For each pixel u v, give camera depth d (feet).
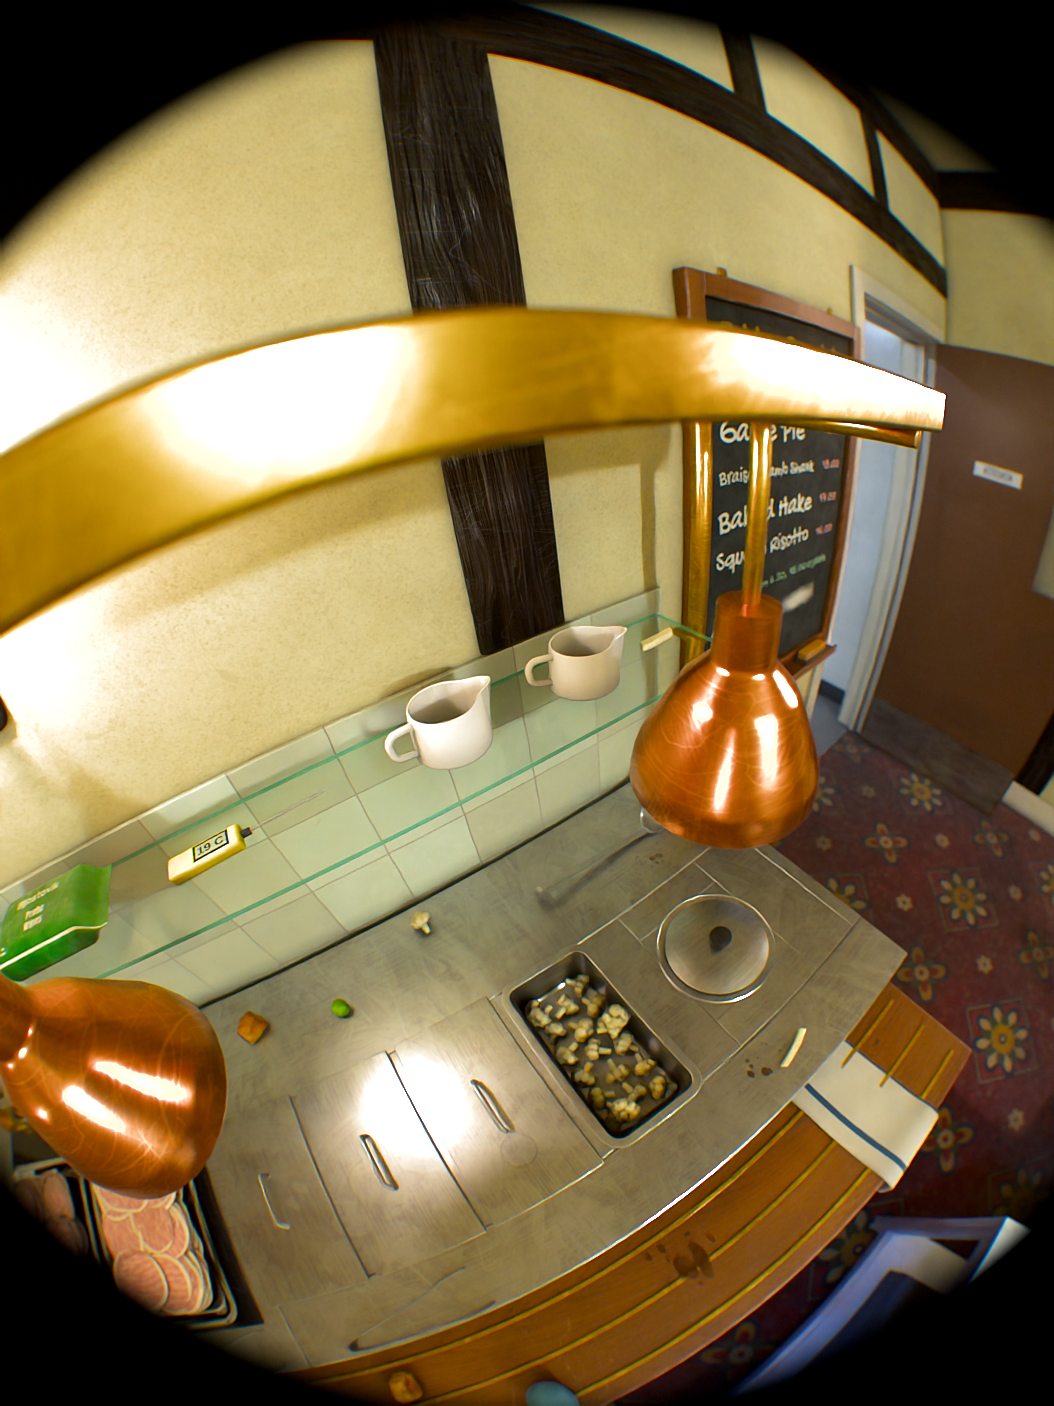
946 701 5.613
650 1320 0.922
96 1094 0.447
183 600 1.410
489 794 2.728
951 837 5.375
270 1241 1.091
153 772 1.591
